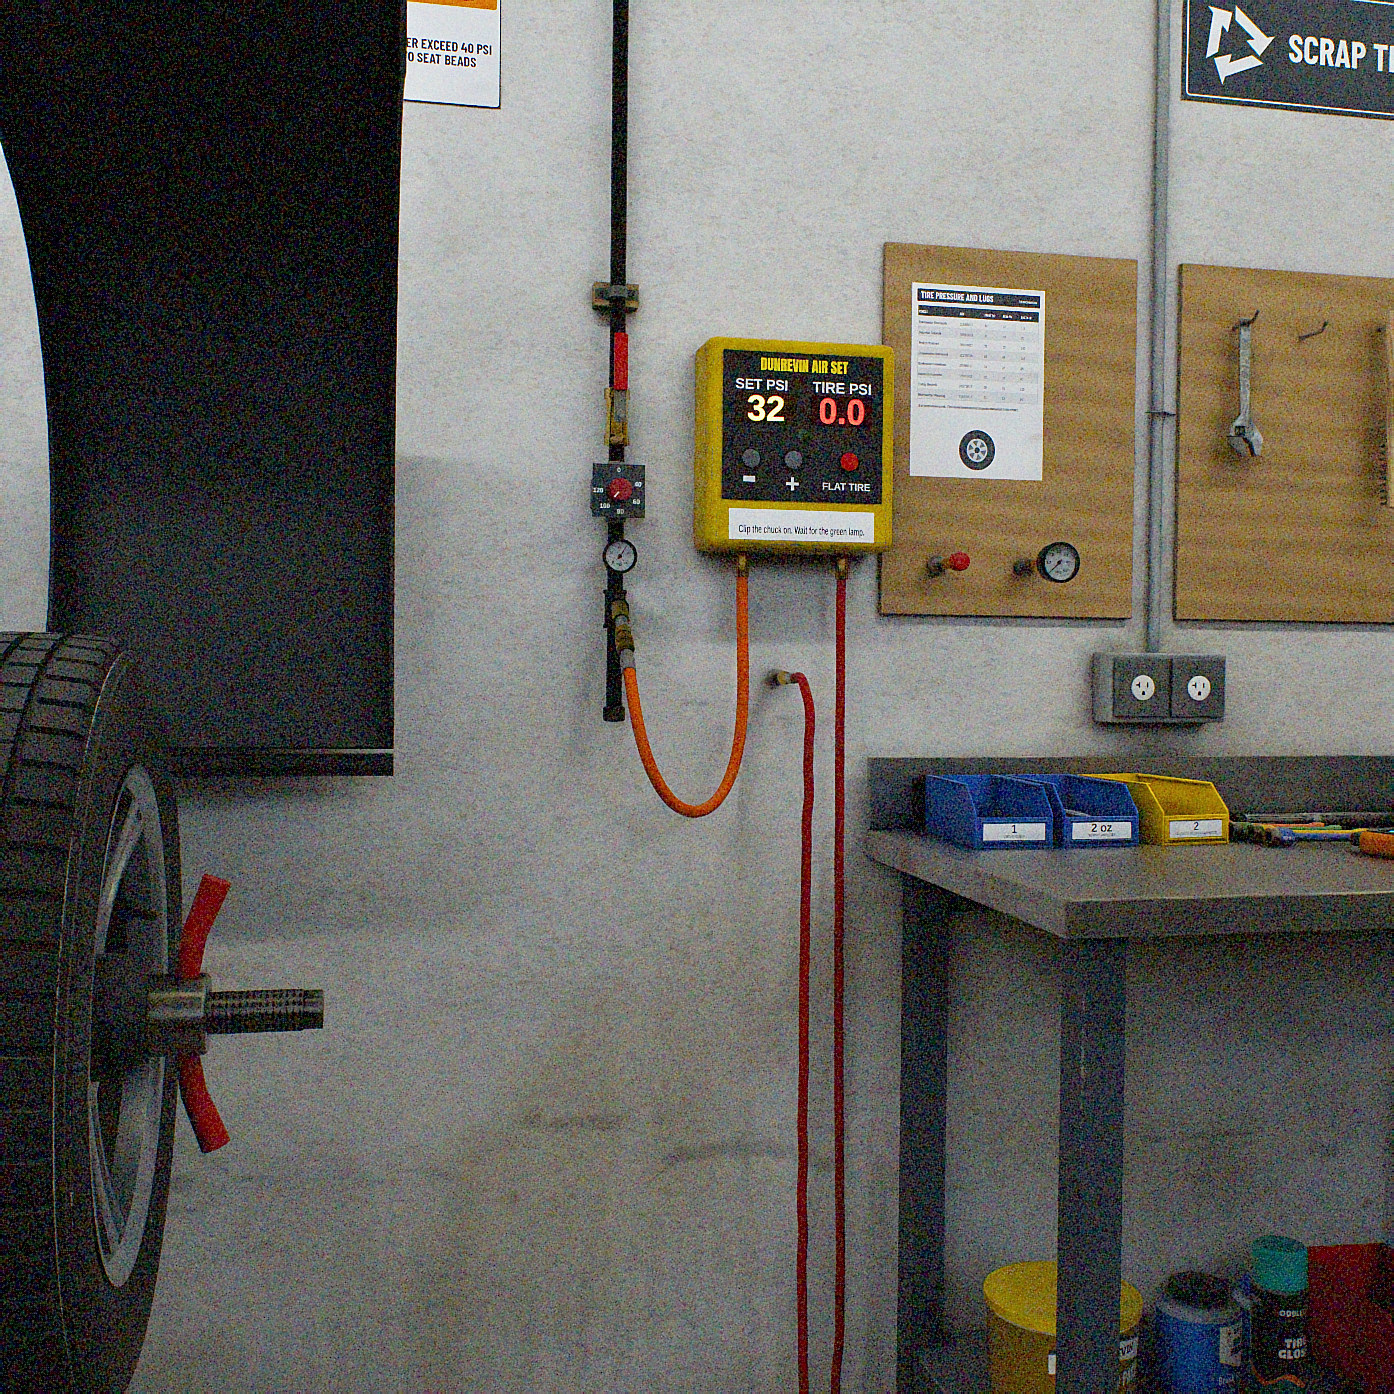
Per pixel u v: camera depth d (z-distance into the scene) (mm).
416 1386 2016
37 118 1593
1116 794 1994
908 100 2121
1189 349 2208
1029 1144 2196
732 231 2071
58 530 1805
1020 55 2155
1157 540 2197
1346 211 2270
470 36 1988
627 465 1992
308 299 1817
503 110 2002
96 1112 1405
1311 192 2257
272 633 1886
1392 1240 2328
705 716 2079
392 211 1749
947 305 2127
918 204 2127
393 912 1996
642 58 2040
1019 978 2187
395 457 1983
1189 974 2244
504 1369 2041
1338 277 2257
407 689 1993
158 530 1871
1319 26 2251
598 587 2043
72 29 1464
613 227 1997
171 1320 1948
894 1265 2156
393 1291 2007
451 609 2003
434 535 1996
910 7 2118
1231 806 2215
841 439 2010
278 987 1967
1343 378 2262
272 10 1419
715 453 1977
